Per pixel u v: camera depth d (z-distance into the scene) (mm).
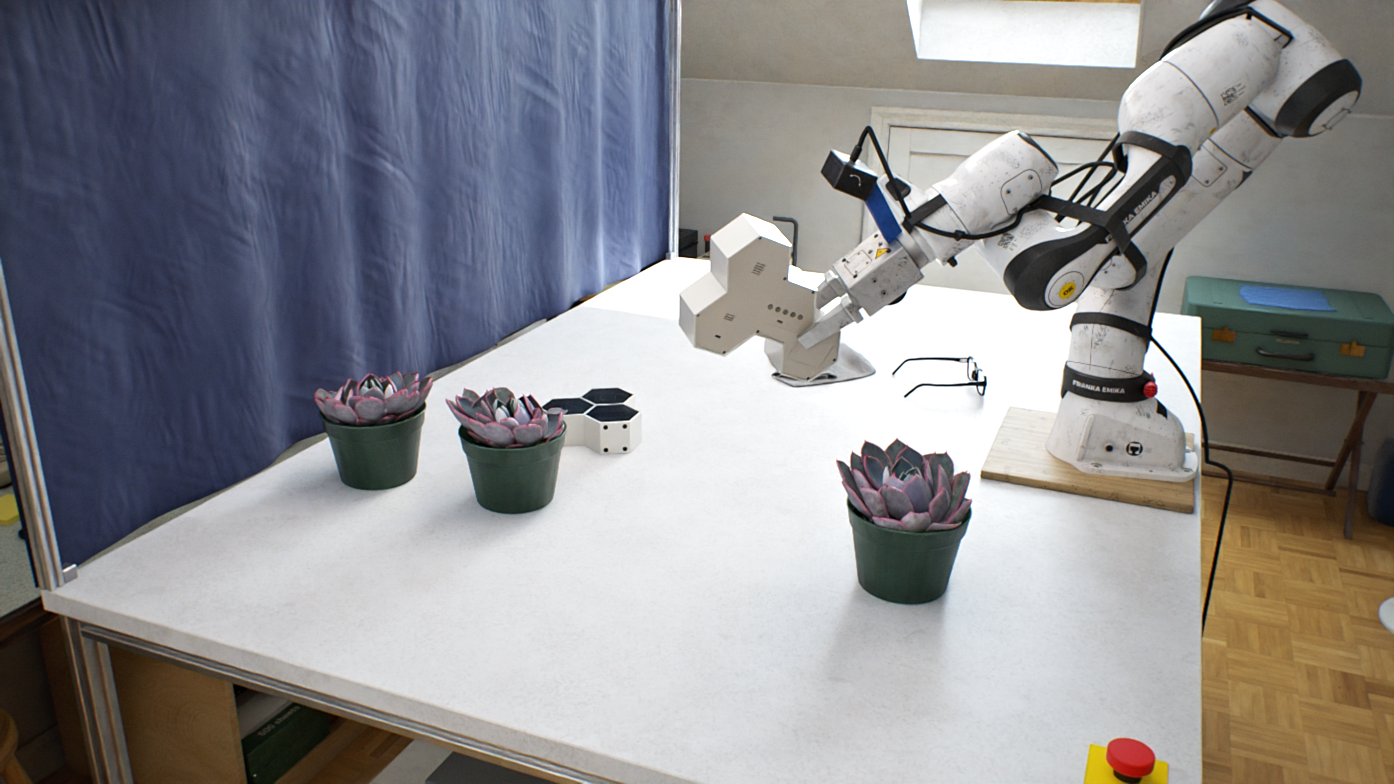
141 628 1324
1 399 1292
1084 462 1726
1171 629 1331
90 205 1392
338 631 1300
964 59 3714
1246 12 1364
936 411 1984
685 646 1282
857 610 1360
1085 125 3752
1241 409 3855
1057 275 1339
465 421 1528
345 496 1630
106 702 1450
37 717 2325
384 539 1510
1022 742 1131
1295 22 1398
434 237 2062
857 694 1202
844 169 1314
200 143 1517
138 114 1430
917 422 1934
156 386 1523
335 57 1751
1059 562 1479
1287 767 2439
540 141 2347
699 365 2195
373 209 1872
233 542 1496
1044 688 1217
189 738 2173
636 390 2060
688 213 4423
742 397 2034
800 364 1438
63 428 1390
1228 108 1350
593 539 1519
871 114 4012
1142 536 1552
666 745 1118
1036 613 1360
